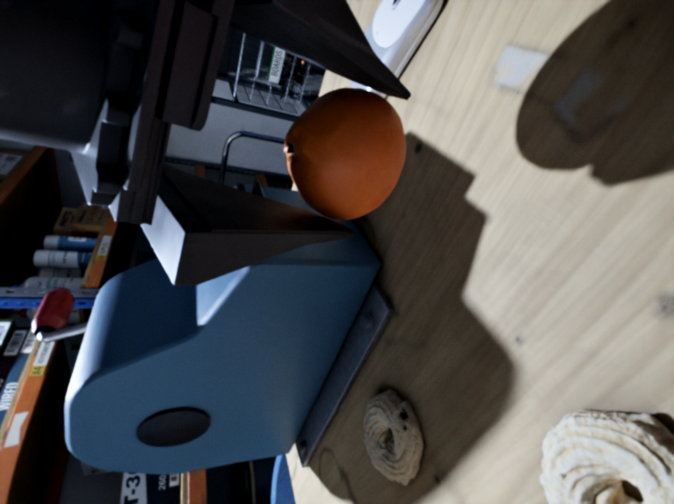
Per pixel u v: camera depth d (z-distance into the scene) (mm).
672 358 108
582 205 137
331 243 258
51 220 1897
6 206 1377
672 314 109
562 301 142
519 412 155
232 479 1199
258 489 931
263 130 2068
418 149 236
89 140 103
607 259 128
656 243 114
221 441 332
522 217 161
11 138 98
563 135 146
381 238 270
